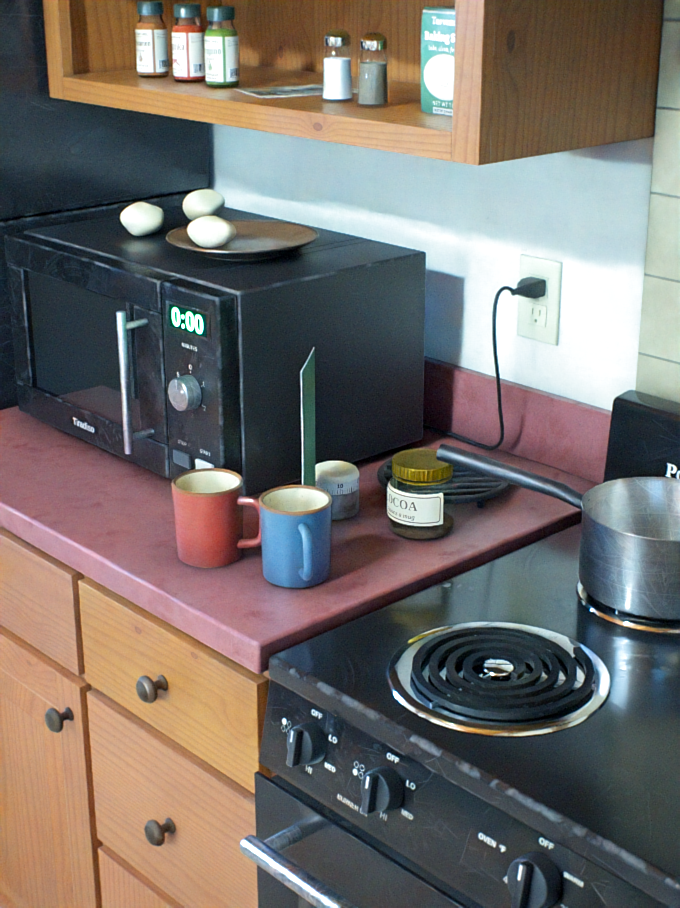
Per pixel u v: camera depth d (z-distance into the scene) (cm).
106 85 199.8
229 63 192.5
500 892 128.3
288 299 178.2
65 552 174.5
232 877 167.4
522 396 196.4
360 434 193.5
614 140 167.1
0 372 219.8
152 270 184.7
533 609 158.3
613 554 153.4
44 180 216.3
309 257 189.7
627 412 177.9
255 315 175.2
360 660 147.6
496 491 183.0
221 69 192.5
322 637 152.3
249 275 180.3
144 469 195.4
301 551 158.4
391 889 138.4
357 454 194.2
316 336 183.2
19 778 205.8
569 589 163.0
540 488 163.3
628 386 184.9
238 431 178.4
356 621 155.7
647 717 136.9
